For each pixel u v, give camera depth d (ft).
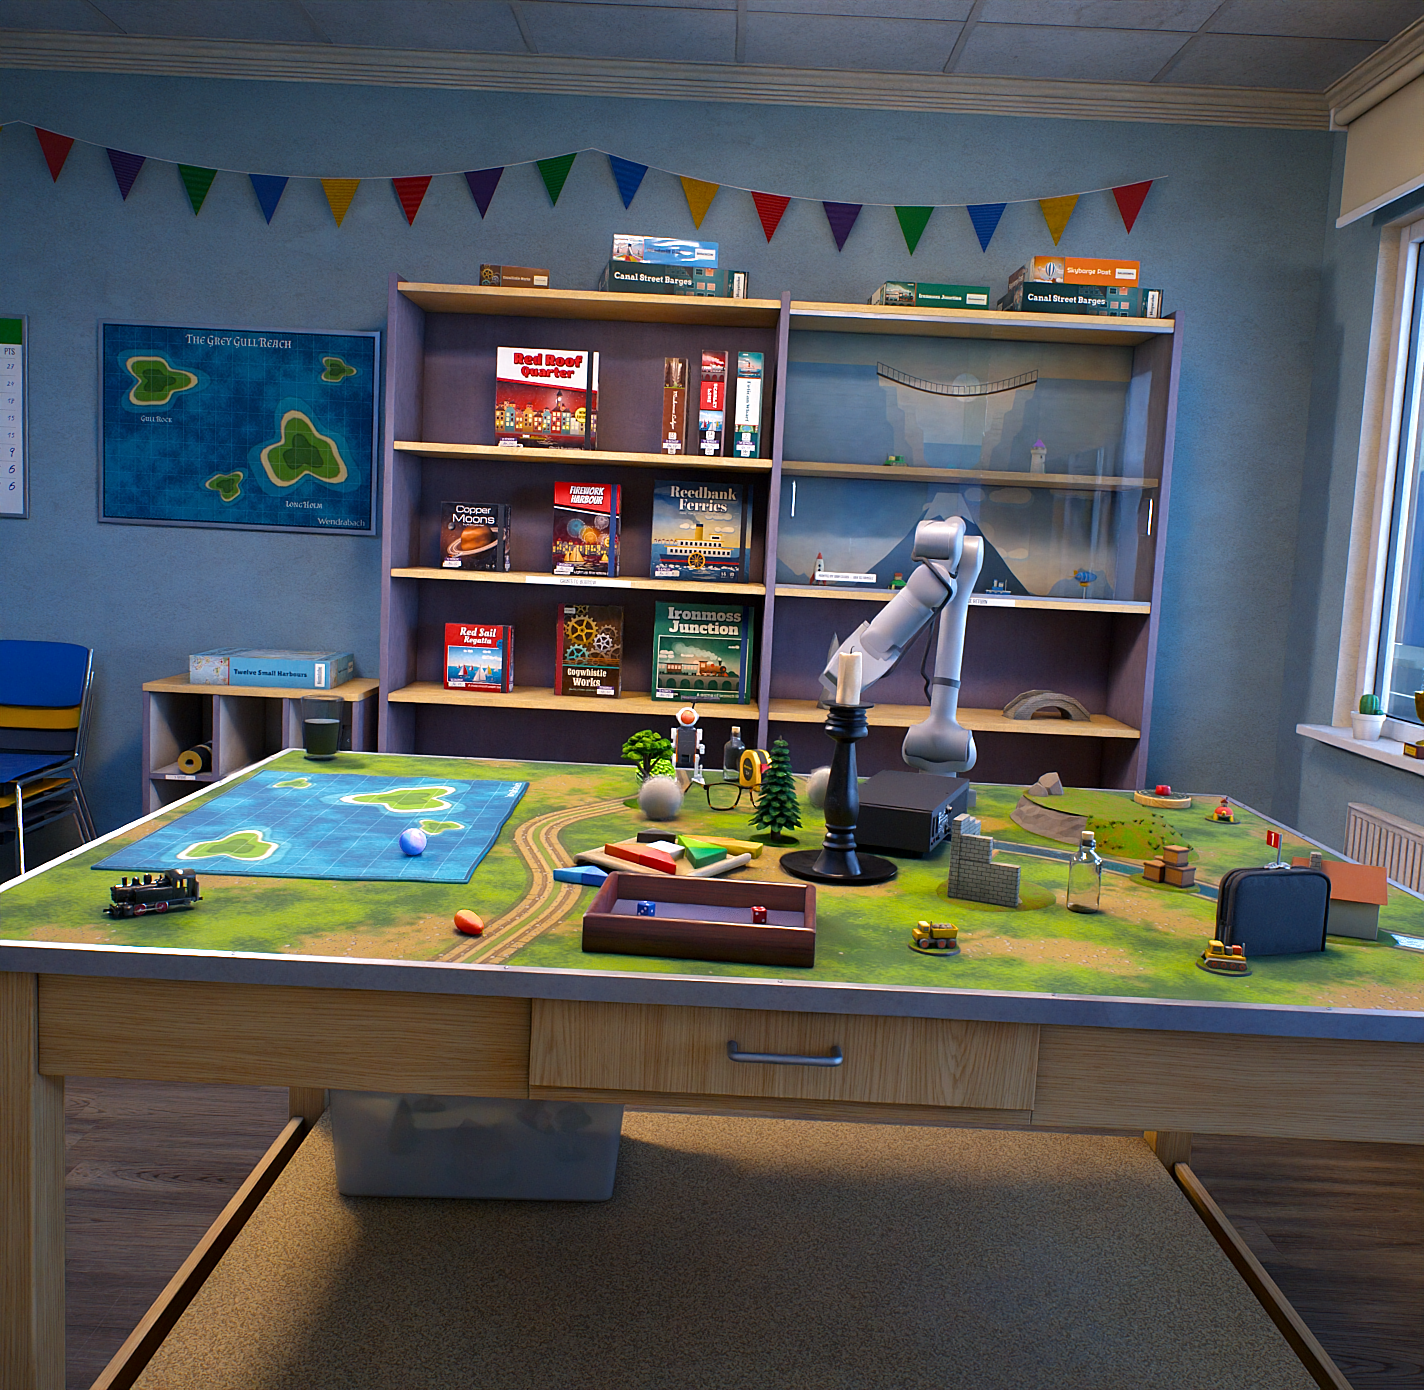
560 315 12.886
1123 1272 6.735
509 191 12.977
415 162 12.957
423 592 13.353
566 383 12.515
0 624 13.474
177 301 13.119
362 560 13.371
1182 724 13.468
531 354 12.478
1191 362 13.088
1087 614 13.314
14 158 12.989
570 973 4.332
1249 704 13.440
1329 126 12.808
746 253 13.018
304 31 12.328
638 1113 8.314
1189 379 13.106
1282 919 4.919
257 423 13.187
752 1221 7.060
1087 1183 7.676
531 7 11.500
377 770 7.750
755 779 7.662
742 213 12.979
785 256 13.018
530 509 13.256
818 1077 4.505
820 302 13.061
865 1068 4.500
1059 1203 7.422
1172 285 13.012
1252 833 7.168
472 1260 6.551
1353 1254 8.457
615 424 13.160
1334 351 12.623
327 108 12.911
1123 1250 6.950
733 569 12.784
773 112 12.876
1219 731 13.472
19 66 12.868
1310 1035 4.324
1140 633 12.425
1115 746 13.025
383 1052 4.571
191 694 13.182
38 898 4.885
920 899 5.477
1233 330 13.052
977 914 5.292
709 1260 6.657
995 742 13.459
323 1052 4.573
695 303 11.914
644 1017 4.488
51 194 13.022
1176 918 5.378
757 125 12.890
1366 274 12.058
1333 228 12.774
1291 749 13.132
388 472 12.085
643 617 13.359
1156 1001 4.338
